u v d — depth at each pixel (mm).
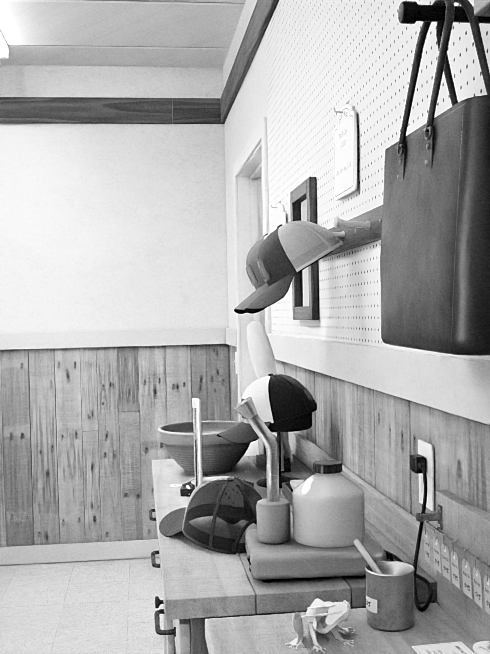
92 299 4642
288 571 1395
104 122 4612
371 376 1768
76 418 4642
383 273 1221
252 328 2582
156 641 3479
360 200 1892
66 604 3952
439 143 1012
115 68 4636
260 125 3270
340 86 2047
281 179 2911
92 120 4604
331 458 2195
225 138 4674
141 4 3723
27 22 3910
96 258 4641
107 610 3861
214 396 4736
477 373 1210
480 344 943
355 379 1900
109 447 4667
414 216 1082
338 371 2061
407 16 1080
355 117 1882
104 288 4649
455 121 963
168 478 2335
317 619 1215
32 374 4609
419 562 1474
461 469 1330
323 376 2327
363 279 1884
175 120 4661
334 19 2088
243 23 3802
